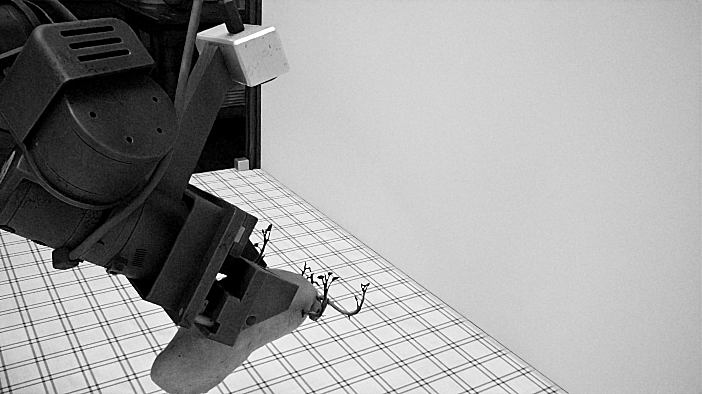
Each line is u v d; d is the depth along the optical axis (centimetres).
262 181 108.7
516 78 62.4
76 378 61.0
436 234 76.2
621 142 54.0
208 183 106.5
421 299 77.4
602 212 56.6
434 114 73.1
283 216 96.5
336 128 91.0
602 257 57.3
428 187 76.1
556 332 63.1
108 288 75.6
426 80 73.4
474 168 69.1
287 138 103.9
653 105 51.2
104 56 35.5
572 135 58.0
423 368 65.4
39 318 69.4
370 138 84.4
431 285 78.5
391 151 81.0
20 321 68.7
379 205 85.1
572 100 57.4
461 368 65.7
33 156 32.4
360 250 88.0
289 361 65.2
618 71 53.2
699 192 49.2
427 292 78.9
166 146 32.7
